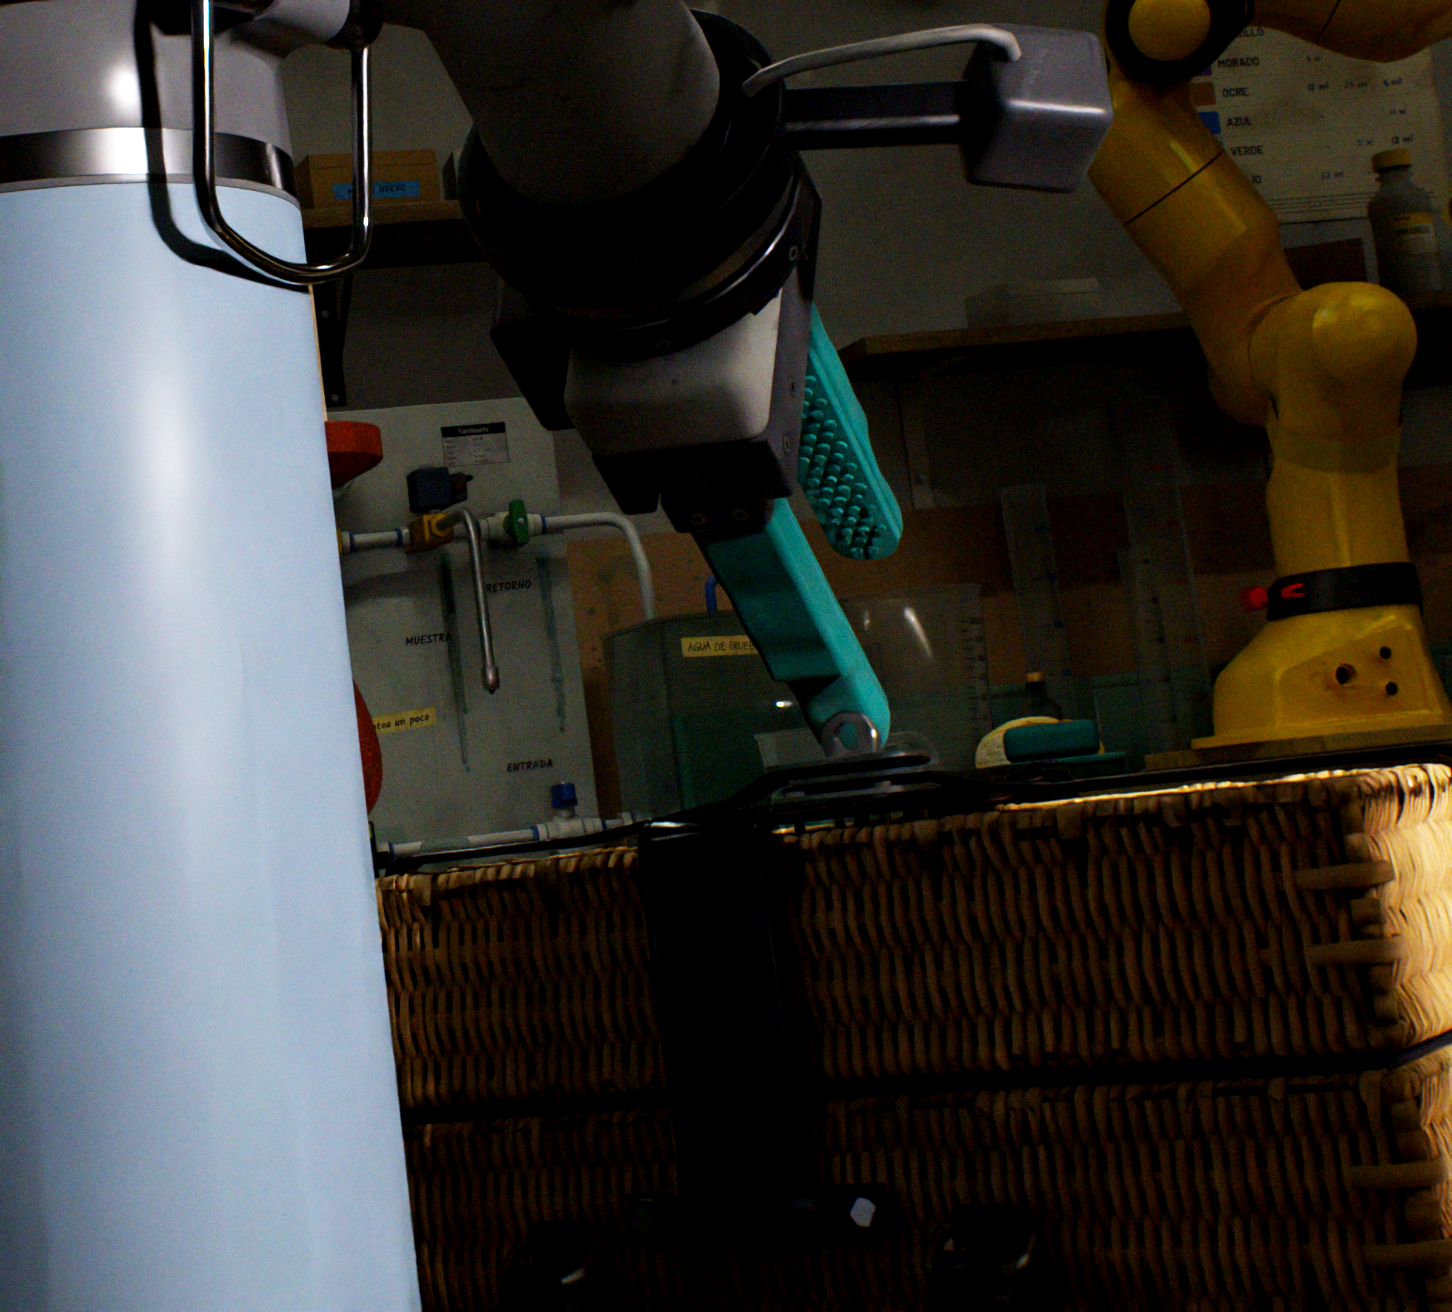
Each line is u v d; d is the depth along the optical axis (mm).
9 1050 442
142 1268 435
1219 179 2766
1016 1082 528
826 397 714
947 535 3089
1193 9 2691
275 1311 439
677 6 601
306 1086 448
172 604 450
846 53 598
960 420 3112
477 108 589
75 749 445
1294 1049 499
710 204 598
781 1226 531
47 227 455
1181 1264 507
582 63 574
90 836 443
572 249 613
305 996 451
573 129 585
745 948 542
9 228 455
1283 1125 500
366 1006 464
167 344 457
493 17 565
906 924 539
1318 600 2725
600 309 617
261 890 449
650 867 552
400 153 2866
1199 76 3233
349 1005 459
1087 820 517
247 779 451
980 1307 495
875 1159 535
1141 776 580
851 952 539
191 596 452
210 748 449
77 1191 437
